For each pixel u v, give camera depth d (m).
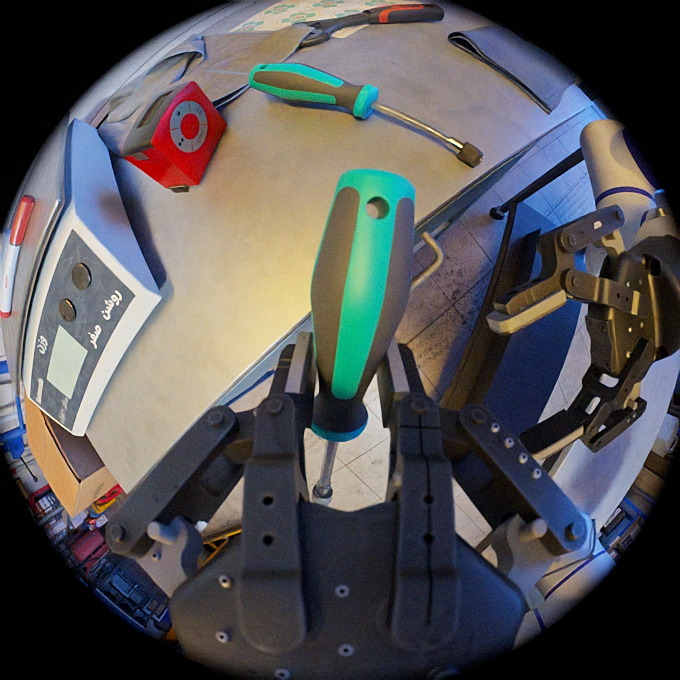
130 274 0.131
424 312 0.974
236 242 0.159
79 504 0.236
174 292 0.168
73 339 0.132
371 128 0.139
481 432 0.060
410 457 0.053
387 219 0.063
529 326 0.633
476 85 0.120
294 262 0.157
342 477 1.100
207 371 0.173
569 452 0.243
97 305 0.129
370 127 0.139
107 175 0.137
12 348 0.097
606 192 0.134
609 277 0.079
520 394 0.660
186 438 0.059
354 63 0.128
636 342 0.067
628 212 0.112
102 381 0.168
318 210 0.151
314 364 0.105
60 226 0.092
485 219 0.894
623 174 0.100
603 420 0.080
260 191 0.153
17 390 0.111
